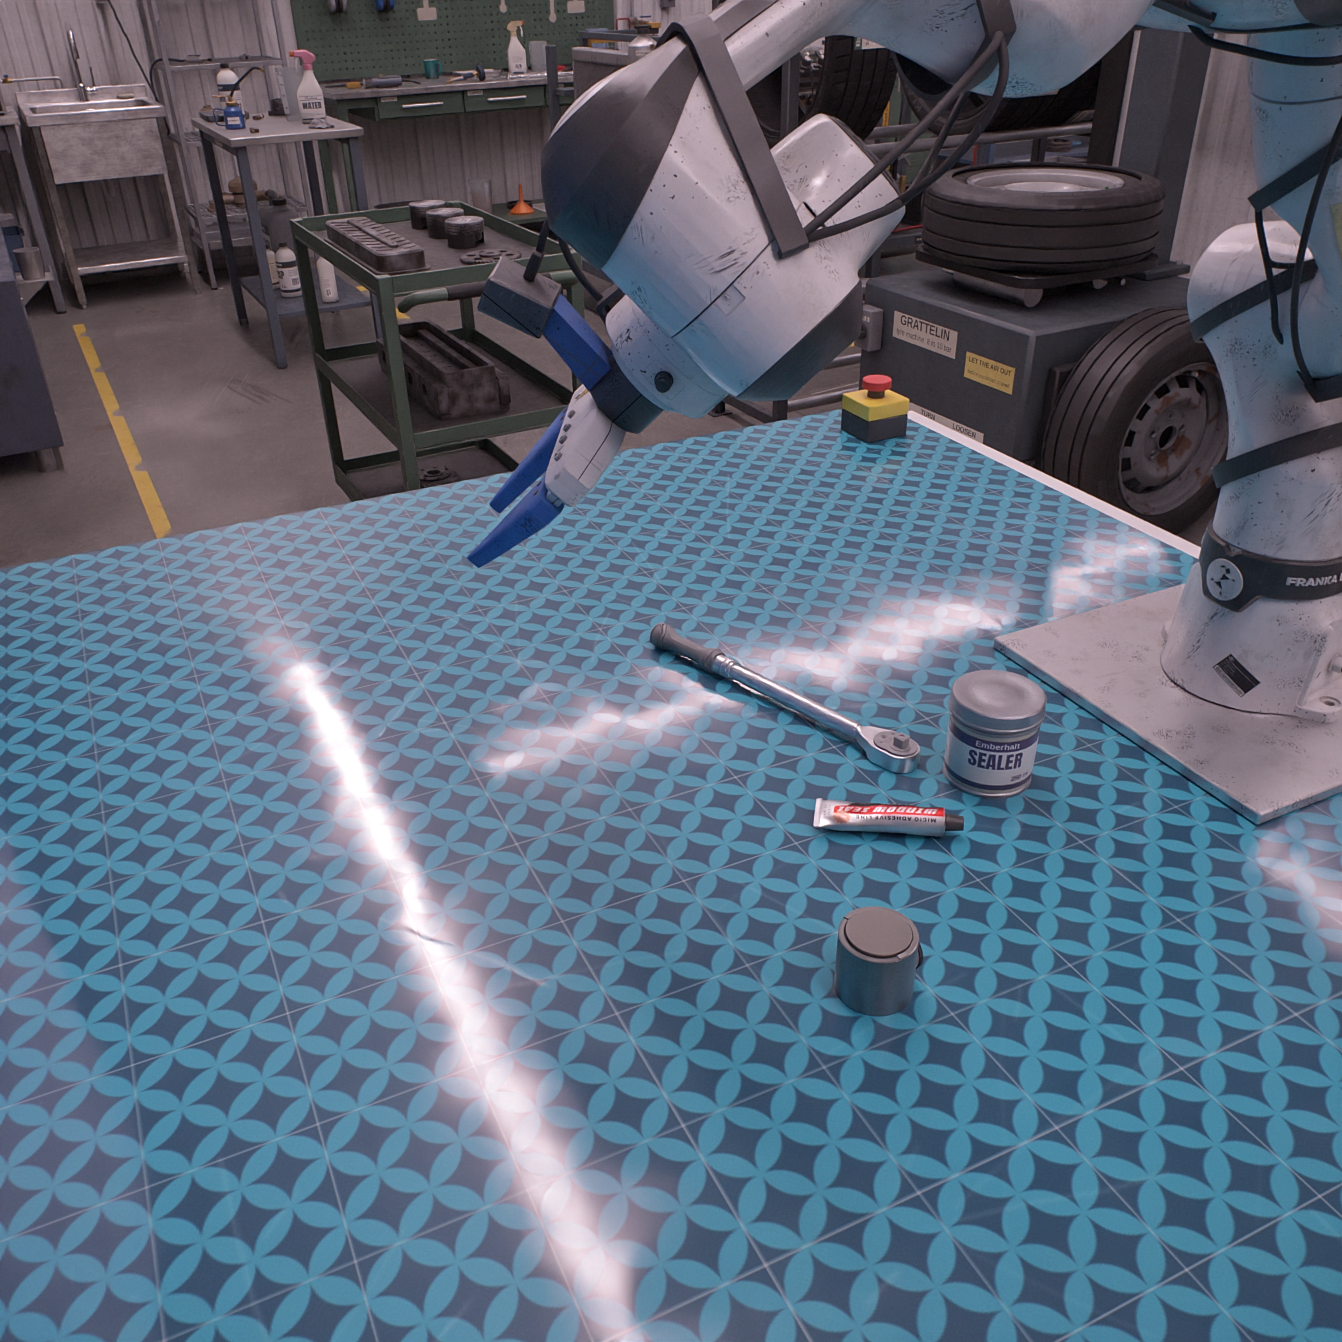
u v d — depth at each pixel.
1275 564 0.979
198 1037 0.769
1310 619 0.995
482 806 0.972
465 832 0.943
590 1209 0.655
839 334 0.604
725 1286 0.615
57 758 1.049
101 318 5.825
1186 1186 0.657
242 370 4.996
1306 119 0.785
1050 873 0.882
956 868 0.890
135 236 6.476
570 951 0.826
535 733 1.062
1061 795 0.963
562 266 2.595
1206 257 0.970
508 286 0.707
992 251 3.108
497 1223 0.649
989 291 3.299
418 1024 0.773
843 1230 0.640
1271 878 0.871
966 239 3.145
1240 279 0.935
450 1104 0.718
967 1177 0.666
